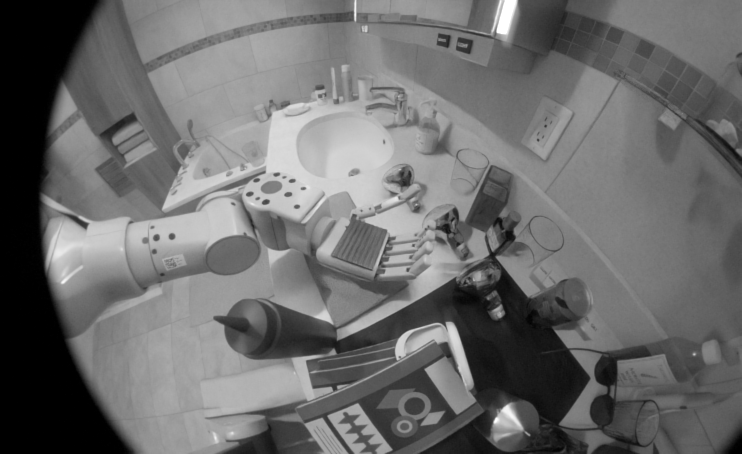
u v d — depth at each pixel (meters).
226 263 0.164
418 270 0.209
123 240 0.057
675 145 0.146
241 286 0.875
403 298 0.297
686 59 0.090
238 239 0.167
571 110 0.267
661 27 0.097
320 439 0.101
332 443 0.101
